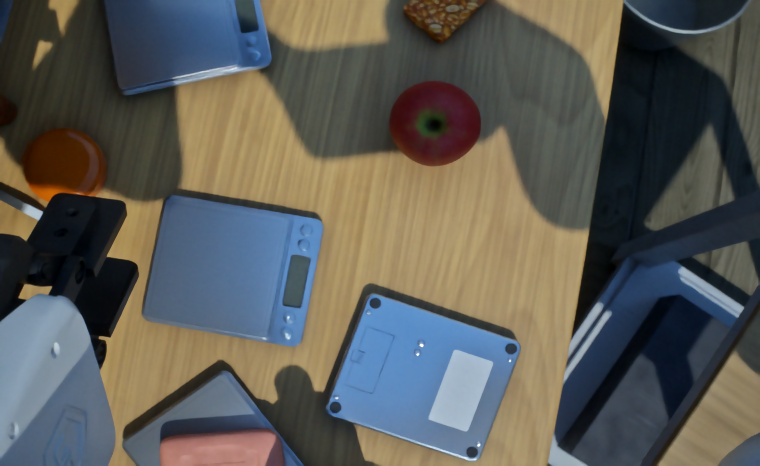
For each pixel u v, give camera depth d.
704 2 1.744
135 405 0.835
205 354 0.841
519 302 0.852
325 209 0.856
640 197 1.739
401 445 0.837
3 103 0.821
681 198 1.741
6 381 0.320
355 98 0.867
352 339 0.829
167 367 0.839
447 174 0.862
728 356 0.842
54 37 0.866
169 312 0.825
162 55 0.847
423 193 0.860
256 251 0.832
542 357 0.848
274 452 0.792
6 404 0.316
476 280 0.853
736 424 0.834
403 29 0.875
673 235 1.366
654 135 1.752
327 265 0.851
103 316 0.424
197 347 0.841
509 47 0.875
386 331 0.830
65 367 0.349
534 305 0.852
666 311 1.472
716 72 1.767
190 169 0.857
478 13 0.878
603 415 1.449
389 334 0.830
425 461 0.836
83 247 0.404
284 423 0.837
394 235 0.855
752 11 1.782
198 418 0.816
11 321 0.336
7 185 0.851
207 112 0.862
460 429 0.823
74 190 0.830
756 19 1.780
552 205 0.862
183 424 0.816
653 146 1.749
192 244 0.831
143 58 0.847
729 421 0.834
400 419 0.823
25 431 0.323
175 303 0.826
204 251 0.831
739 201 1.147
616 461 1.443
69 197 0.414
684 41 1.772
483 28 0.877
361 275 0.851
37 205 0.850
